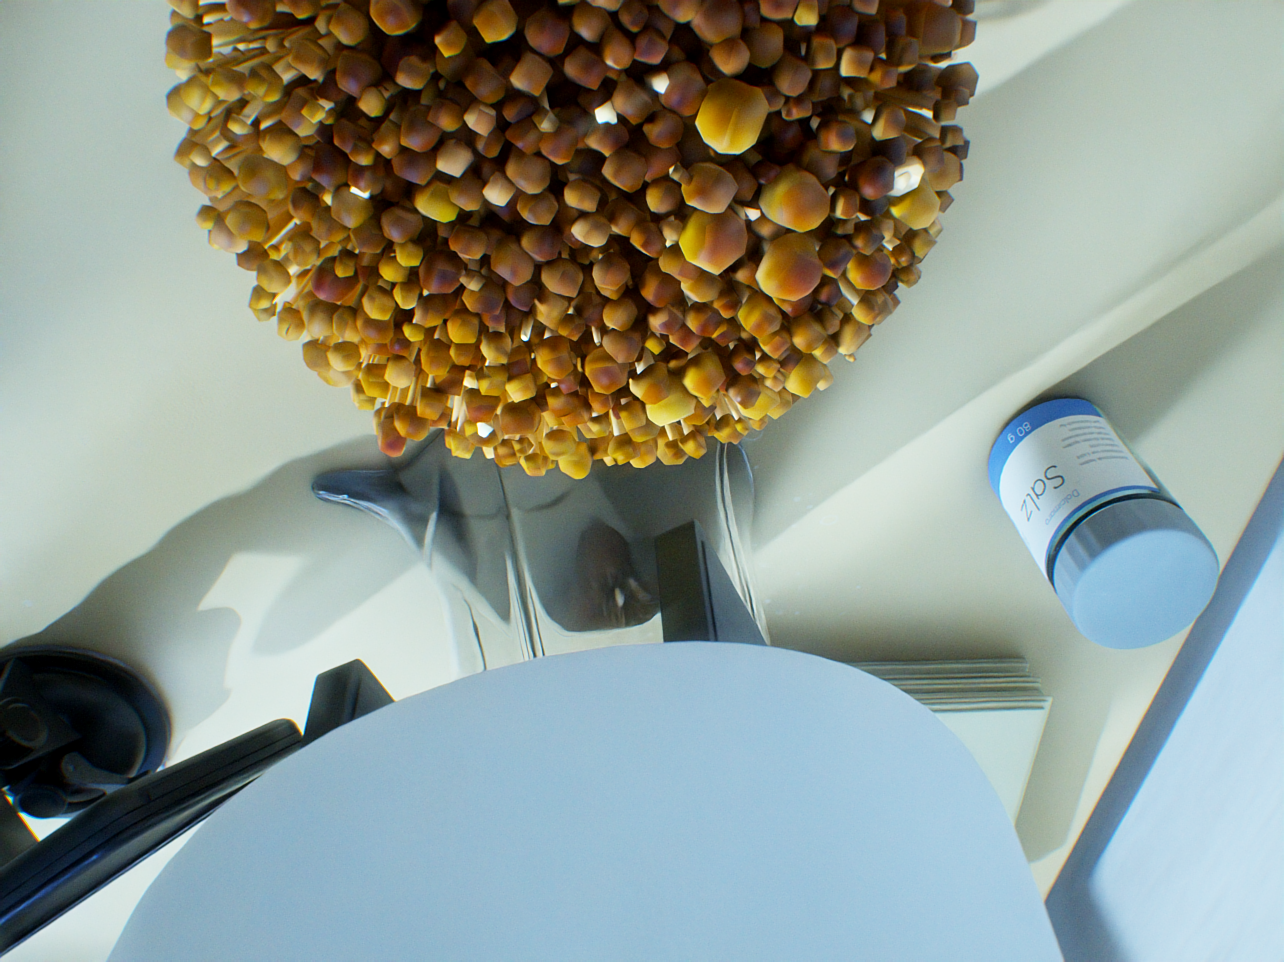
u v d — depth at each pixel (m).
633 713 0.086
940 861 0.081
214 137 0.229
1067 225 0.366
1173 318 0.387
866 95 0.223
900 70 0.219
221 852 0.091
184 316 0.347
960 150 0.247
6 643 0.396
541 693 0.090
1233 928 0.480
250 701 0.420
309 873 0.083
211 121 0.247
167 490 0.375
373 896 0.079
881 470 0.403
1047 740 0.476
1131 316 0.384
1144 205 0.366
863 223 0.230
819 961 0.071
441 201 0.211
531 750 0.085
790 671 0.092
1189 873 0.507
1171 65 0.345
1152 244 0.372
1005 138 0.350
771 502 0.404
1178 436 0.410
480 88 0.199
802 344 0.238
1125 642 0.358
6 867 0.292
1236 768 0.488
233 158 0.230
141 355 0.351
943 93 0.240
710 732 0.085
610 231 0.214
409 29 0.202
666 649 0.094
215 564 0.390
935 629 0.440
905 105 0.253
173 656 0.406
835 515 0.410
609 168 0.209
